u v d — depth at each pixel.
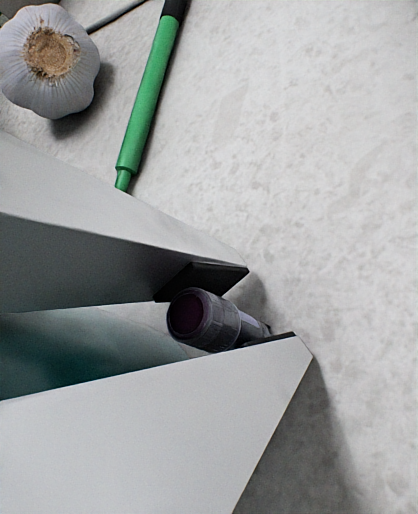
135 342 0.122
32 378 0.084
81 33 0.212
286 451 0.122
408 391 0.111
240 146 0.167
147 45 0.223
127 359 0.113
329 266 0.133
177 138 0.188
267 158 0.159
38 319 0.095
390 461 0.108
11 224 0.059
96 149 0.217
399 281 0.120
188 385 0.062
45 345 0.091
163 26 0.204
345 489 0.111
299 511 0.115
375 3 0.155
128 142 0.190
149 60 0.200
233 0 0.198
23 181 0.065
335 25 0.162
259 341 0.101
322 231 0.138
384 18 0.151
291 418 0.124
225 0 0.201
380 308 0.121
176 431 0.053
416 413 0.108
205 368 0.069
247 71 0.179
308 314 0.131
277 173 0.154
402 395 0.111
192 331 0.102
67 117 0.242
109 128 0.217
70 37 0.205
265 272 0.144
